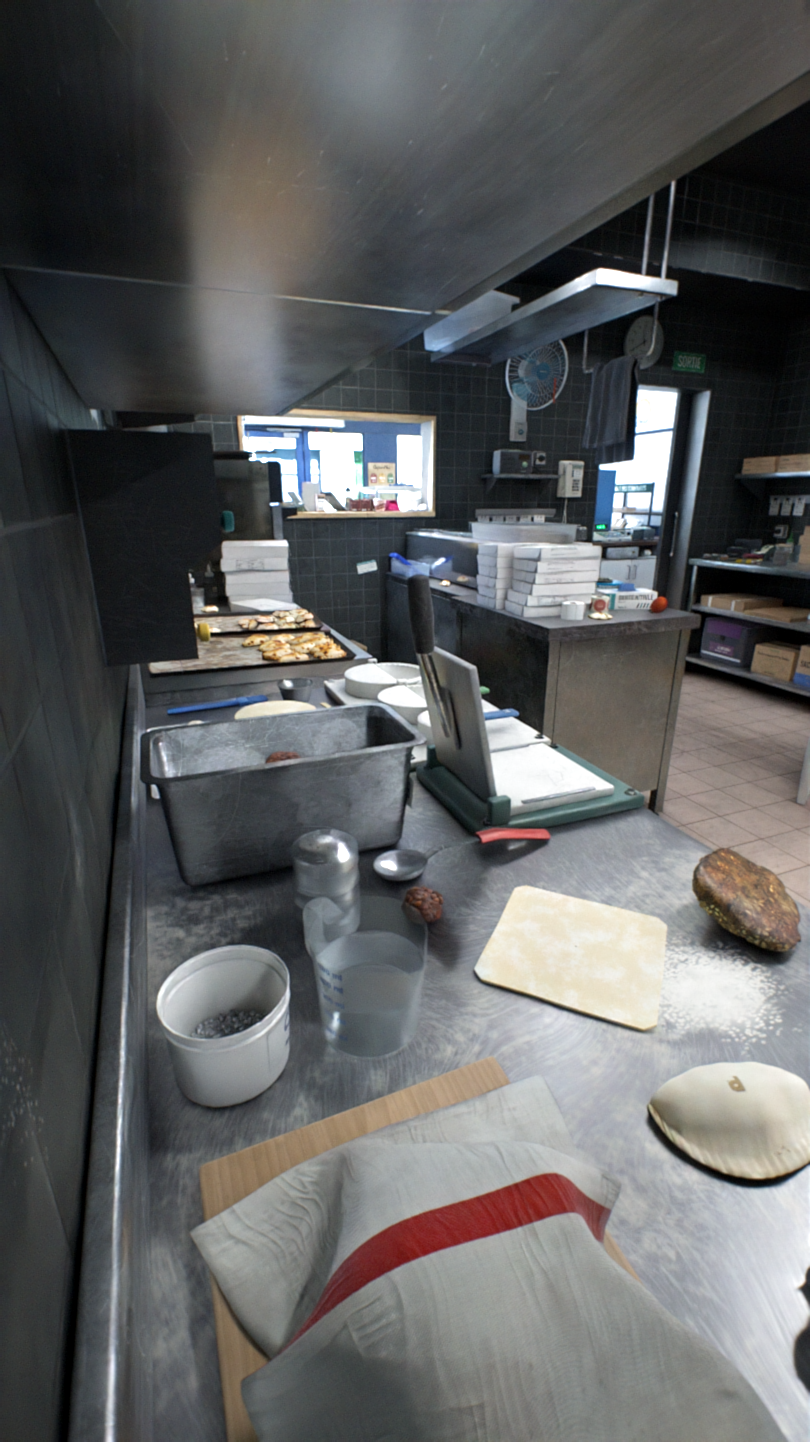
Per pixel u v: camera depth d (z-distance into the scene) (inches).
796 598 180.23
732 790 118.12
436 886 28.41
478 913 26.55
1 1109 8.75
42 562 18.16
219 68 9.41
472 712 30.74
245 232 15.23
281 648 77.14
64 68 9.39
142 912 24.28
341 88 9.88
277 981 20.12
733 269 137.29
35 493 18.55
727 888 24.81
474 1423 9.59
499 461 148.77
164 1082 18.84
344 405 136.61
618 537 261.84
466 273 18.03
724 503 184.59
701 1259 14.40
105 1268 10.88
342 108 10.39
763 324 170.20
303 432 385.74
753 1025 20.85
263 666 72.57
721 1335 13.08
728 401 173.81
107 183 12.83
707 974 23.07
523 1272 11.26
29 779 13.03
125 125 10.84
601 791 34.98
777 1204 15.53
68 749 18.18
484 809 33.79
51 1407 9.12
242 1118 17.74
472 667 29.48
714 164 125.30
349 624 152.88
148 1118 17.38
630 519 316.99
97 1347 9.85
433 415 144.53
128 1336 10.64
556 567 91.41
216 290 19.45
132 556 30.43
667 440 298.21
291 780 27.80
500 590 99.00
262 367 30.79
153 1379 12.43
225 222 14.67
